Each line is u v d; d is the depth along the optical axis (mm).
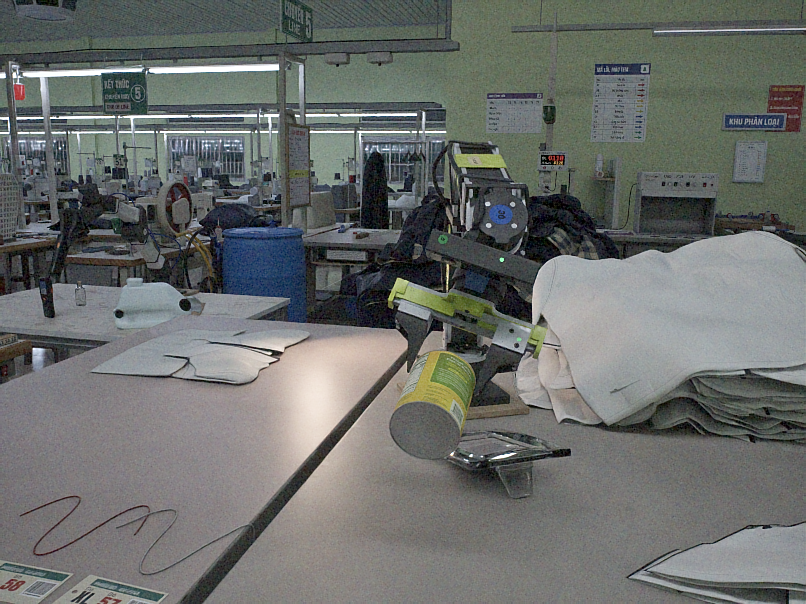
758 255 1394
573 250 3048
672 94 6981
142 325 2398
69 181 16005
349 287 3344
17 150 5702
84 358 1530
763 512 876
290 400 1278
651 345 1114
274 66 5193
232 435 1108
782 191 6909
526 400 1274
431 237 748
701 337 1094
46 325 2428
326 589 707
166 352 1565
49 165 6096
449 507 883
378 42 4971
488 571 743
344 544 793
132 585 706
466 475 976
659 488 942
